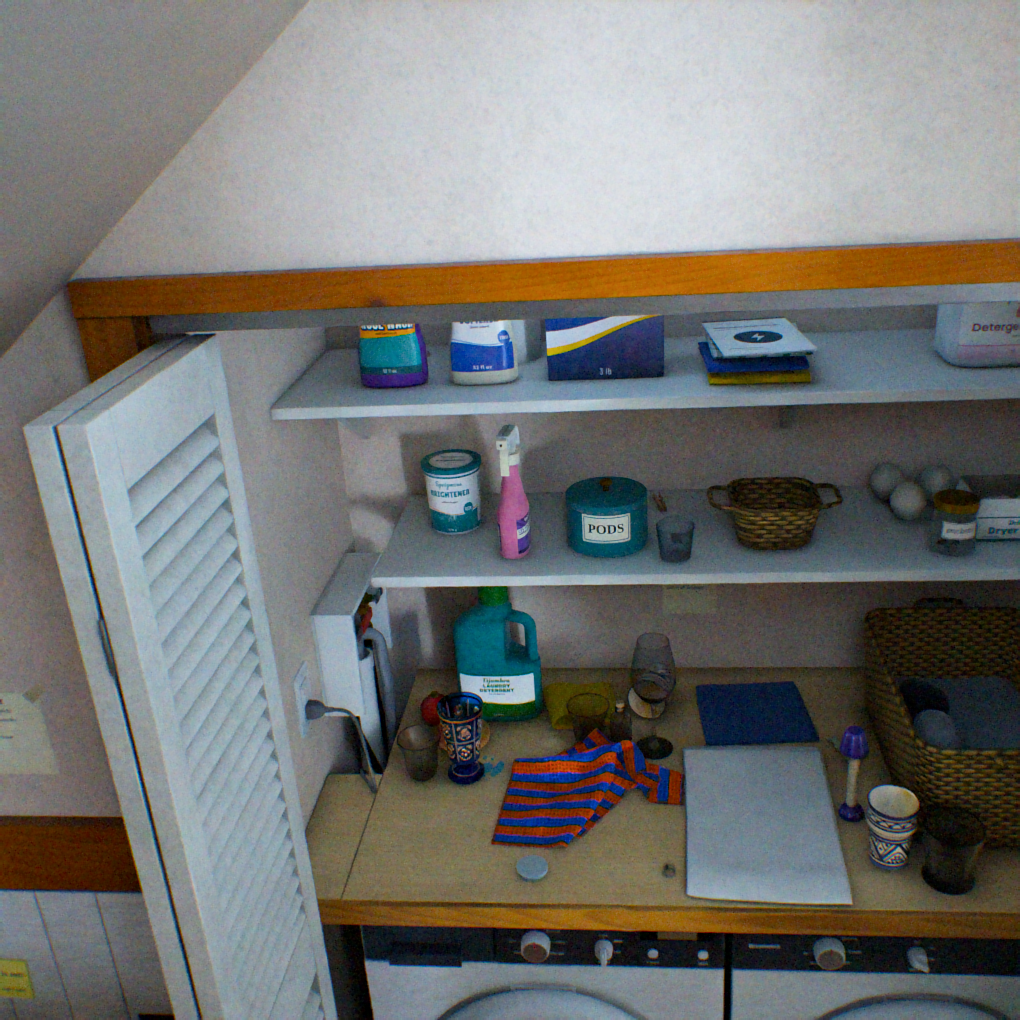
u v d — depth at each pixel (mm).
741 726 1992
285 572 1733
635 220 1076
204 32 850
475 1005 1765
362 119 1060
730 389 1619
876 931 1565
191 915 1127
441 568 1788
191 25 812
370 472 2089
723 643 2172
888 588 2091
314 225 1106
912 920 1551
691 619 2157
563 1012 1722
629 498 1776
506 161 1064
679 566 1743
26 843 1452
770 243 1074
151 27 750
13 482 1258
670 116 1034
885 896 1586
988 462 1972
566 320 1673
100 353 1163
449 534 1910
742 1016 1746
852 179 1043
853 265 1053
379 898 1644
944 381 1593
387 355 1705
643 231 1080
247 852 1270
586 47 1016
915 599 2096
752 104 1024
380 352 1705
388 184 1083
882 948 1658
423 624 2216
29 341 1185
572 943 1709
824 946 1645
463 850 1732
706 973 1715
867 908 1567
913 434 1963
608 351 1687
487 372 1703
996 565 1682
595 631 2187
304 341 1857
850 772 1718
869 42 994
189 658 1123
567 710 2030
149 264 1138
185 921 1131
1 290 980
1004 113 1008
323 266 1123
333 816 1829
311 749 1852
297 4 998
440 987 1779
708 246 1080
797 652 2166
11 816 1462
